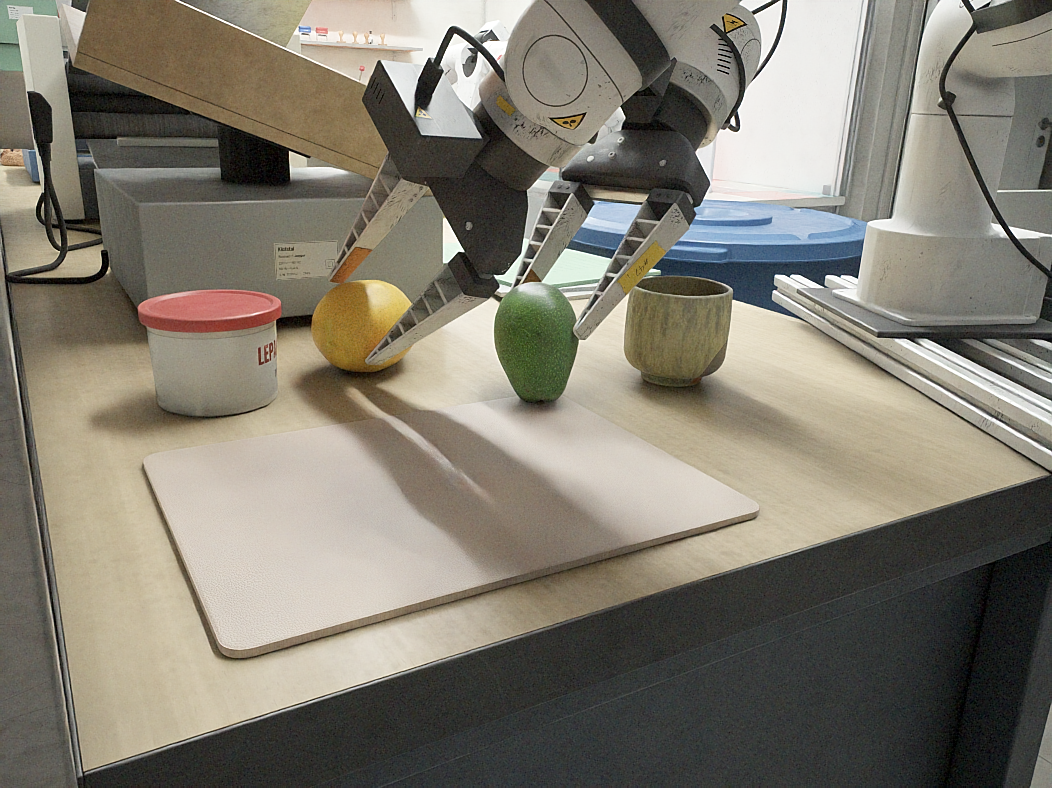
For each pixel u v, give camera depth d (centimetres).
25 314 85.0
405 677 34.5
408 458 53.5
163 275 75.8
